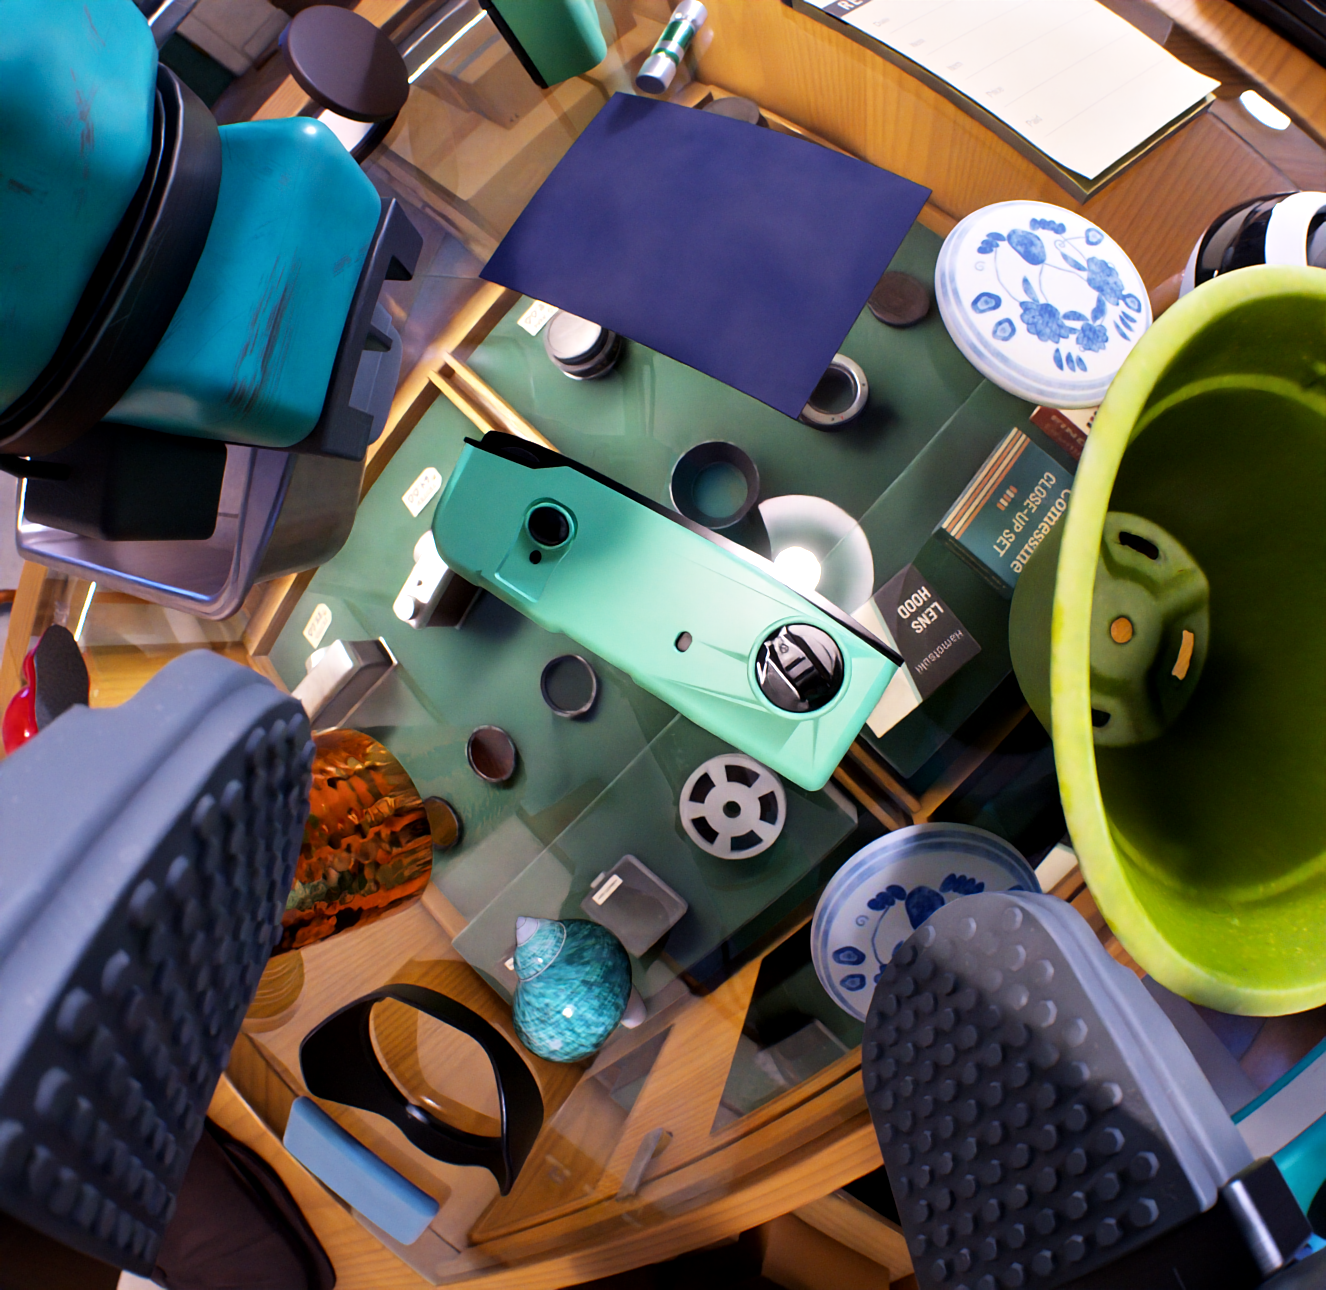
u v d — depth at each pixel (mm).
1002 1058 53
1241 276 58
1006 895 65
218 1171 235
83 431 65
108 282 53
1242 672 132
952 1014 63
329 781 188
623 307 197
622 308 197
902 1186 54
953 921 71
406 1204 215
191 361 67
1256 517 115
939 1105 57
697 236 191
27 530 213
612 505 134
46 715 233
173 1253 184
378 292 104
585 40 186
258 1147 265
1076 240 139
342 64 185
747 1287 495
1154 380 64
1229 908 78
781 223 184
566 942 177
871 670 121
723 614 128
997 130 162
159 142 51
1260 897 78
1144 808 117
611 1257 202
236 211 65
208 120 59
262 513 150
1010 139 161
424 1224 216
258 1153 266
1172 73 134
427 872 214
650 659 132
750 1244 562
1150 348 63
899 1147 58
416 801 214
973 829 156
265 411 80
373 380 156
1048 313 142
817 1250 562
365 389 152
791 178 183
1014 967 58
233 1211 219
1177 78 134
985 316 148
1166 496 137
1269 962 63
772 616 126
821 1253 559
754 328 187
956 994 64
